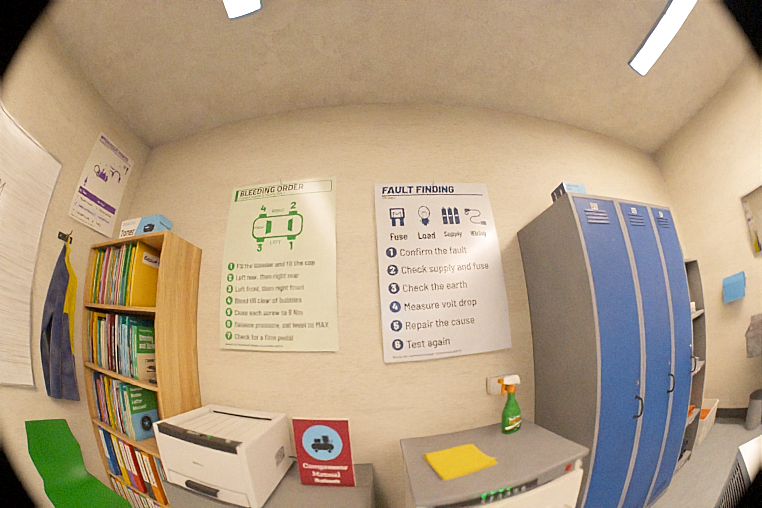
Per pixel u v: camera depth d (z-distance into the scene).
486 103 1.451
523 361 1.101
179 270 0.983
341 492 0.709
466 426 1.019
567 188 1.058
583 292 0.774
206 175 1.308
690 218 1.236
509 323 1.133
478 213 1.271
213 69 0.974
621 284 0.743
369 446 0.987
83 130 0.652
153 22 0.510
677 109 0.926
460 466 0.586
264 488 0.601
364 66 1.178
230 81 1.095
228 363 1.053
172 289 0.921
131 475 0.566
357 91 1.357
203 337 1.076
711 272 1.001
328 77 1.227
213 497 0.501
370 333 1.121
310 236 1.211
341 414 1.023
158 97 0.987
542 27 0.816
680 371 0.639
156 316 0.801
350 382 1.063
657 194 1.450
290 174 1.311
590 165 1.438
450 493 0.464
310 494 0.677
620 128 1.417
